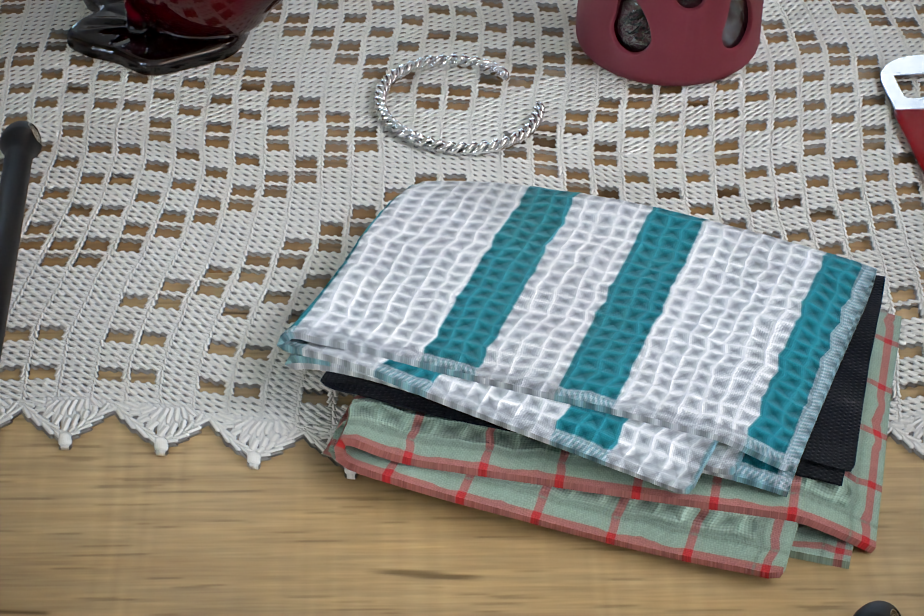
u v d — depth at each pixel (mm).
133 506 718
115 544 705
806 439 716
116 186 850
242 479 729
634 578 698
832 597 693
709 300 761
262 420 748
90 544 705
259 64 918
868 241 837
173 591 690
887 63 933
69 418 747
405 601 688
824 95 908
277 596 689
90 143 875
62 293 799
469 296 760
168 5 903
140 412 750
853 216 847
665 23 891
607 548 708
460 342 741
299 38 934
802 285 769
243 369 768
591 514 708
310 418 749
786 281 770
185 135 877
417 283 765
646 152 877
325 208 840
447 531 712
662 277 770
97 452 738
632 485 712
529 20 954
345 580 695
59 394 756
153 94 902
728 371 732
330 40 938
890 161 873
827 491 713
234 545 706
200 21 910
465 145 868
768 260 778
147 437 740
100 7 938
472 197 809
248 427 745
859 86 914
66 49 924
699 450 709
